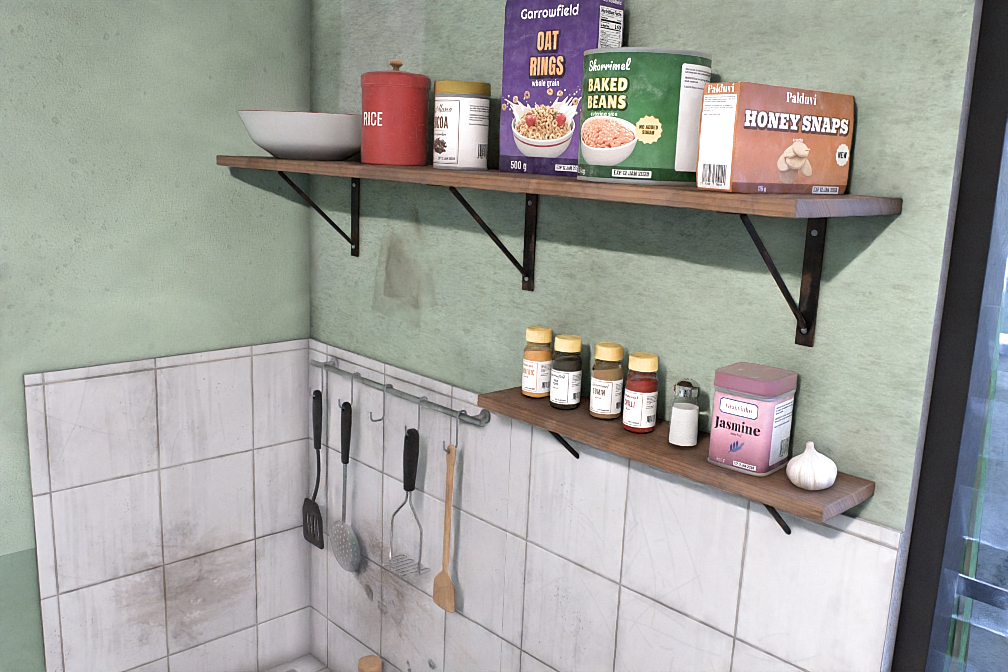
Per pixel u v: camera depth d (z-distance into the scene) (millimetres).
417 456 1600
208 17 1665
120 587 1729
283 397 1910
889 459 1049
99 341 1630
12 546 1583
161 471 1747
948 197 970
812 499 999
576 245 1363
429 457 1668
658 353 1275
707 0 1156
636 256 1284
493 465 1542
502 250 1390
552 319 1416
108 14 1542
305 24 1804
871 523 1067
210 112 1700
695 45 1176
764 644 1190
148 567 1762
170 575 1798
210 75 1687
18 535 1587
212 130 1709
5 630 1598
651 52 1014
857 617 1090
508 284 1479
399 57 1618
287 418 1926
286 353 1897
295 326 1910
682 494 1261
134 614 1758
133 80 1591
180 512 1790
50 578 1632
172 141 1659
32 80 1478
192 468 1792
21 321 1531
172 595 1808
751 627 1202
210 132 1707
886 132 1010
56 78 1503
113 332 1645
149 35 1597
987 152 955
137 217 1639
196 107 1679
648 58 1015
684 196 928
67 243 1562
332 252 1840
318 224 1867
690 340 1233
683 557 1271
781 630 1169
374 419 1783
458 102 1323
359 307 1792
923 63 973
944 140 966
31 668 1642
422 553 1717
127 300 1653
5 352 1522
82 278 1590
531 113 1262
